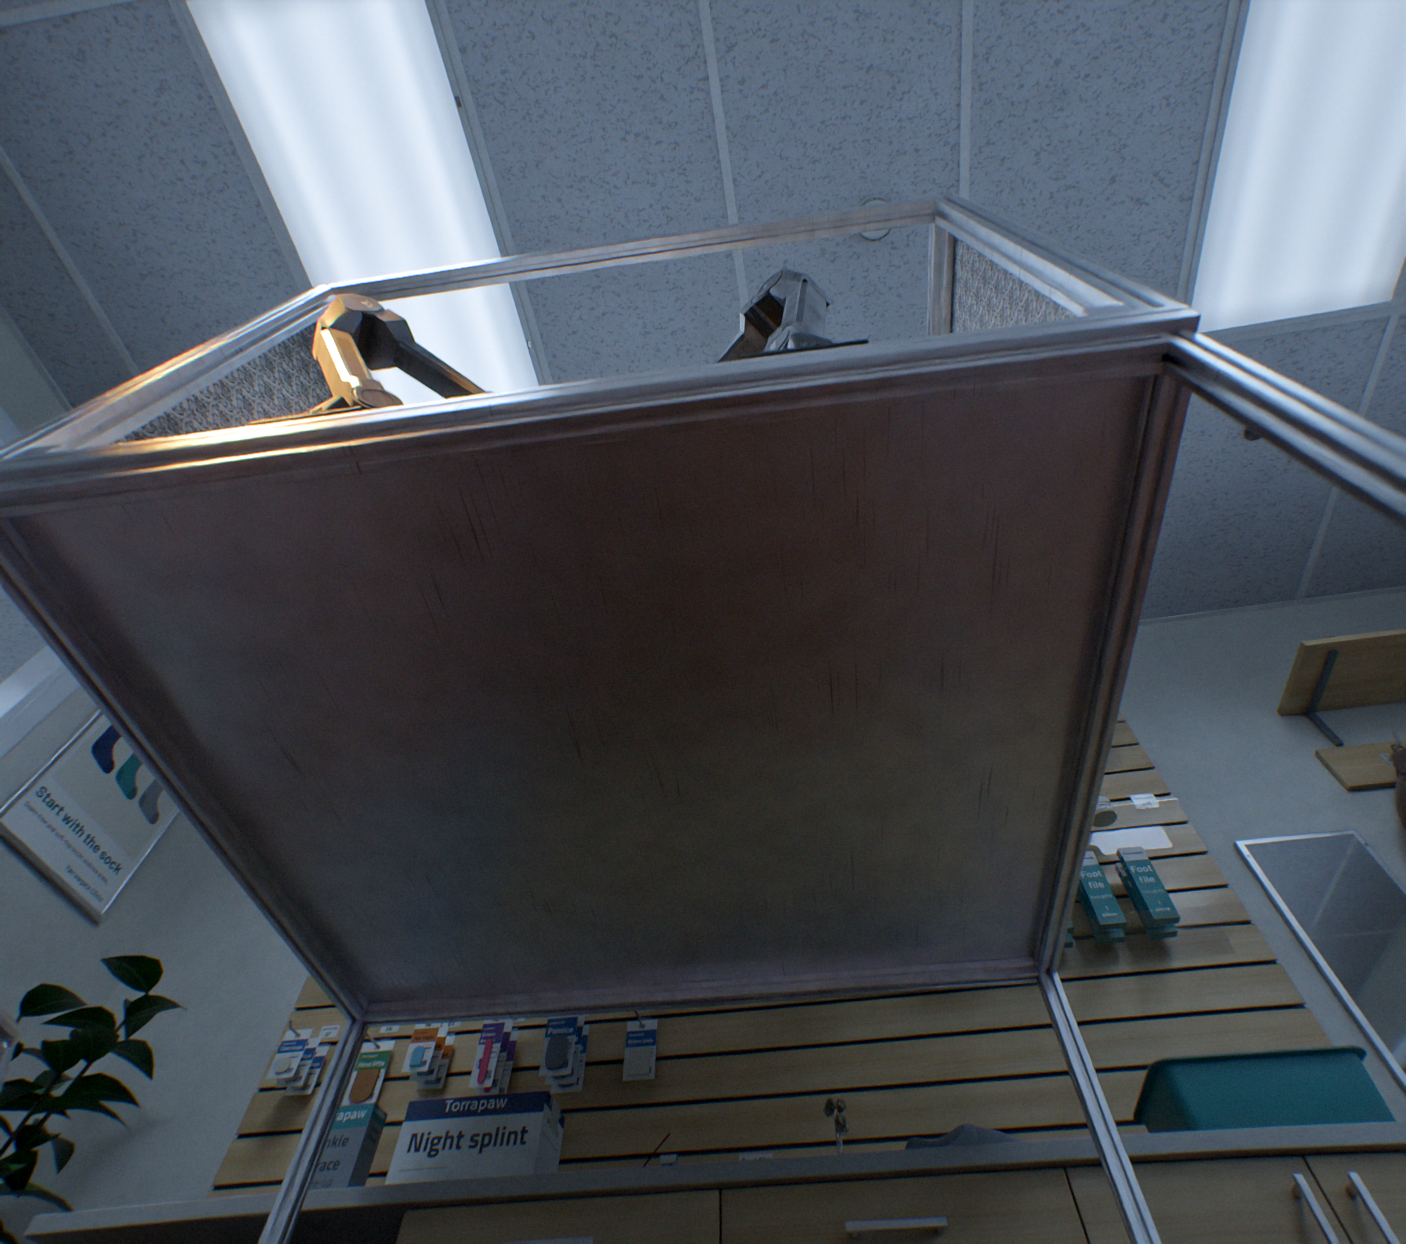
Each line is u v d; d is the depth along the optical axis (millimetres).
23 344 2196
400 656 904
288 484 776
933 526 805
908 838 1094
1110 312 727
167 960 2277
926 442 752
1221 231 2030
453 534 810
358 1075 1845
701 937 1234
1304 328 2177
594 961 1275
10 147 1926
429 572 837
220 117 1886
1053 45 1808
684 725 967
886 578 842
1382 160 1940
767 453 759
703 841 1096
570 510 794
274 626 878
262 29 1781
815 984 1278
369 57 1811
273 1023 2050
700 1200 1229
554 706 949
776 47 1808
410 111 1872
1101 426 742
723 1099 1710
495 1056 1745
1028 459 762
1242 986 1710
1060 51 1814
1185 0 1763
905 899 1177
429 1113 1538
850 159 1941
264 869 1124
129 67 1831
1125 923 1756
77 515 796
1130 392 723
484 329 2173
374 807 1056
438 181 1959
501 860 1122
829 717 960
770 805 1053
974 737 980
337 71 1826
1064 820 1057
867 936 1234
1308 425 511
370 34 1786
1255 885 1915
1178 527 2551
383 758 1001
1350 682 2254
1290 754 2216
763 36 1796
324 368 1013
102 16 1778
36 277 2099
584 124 1896
